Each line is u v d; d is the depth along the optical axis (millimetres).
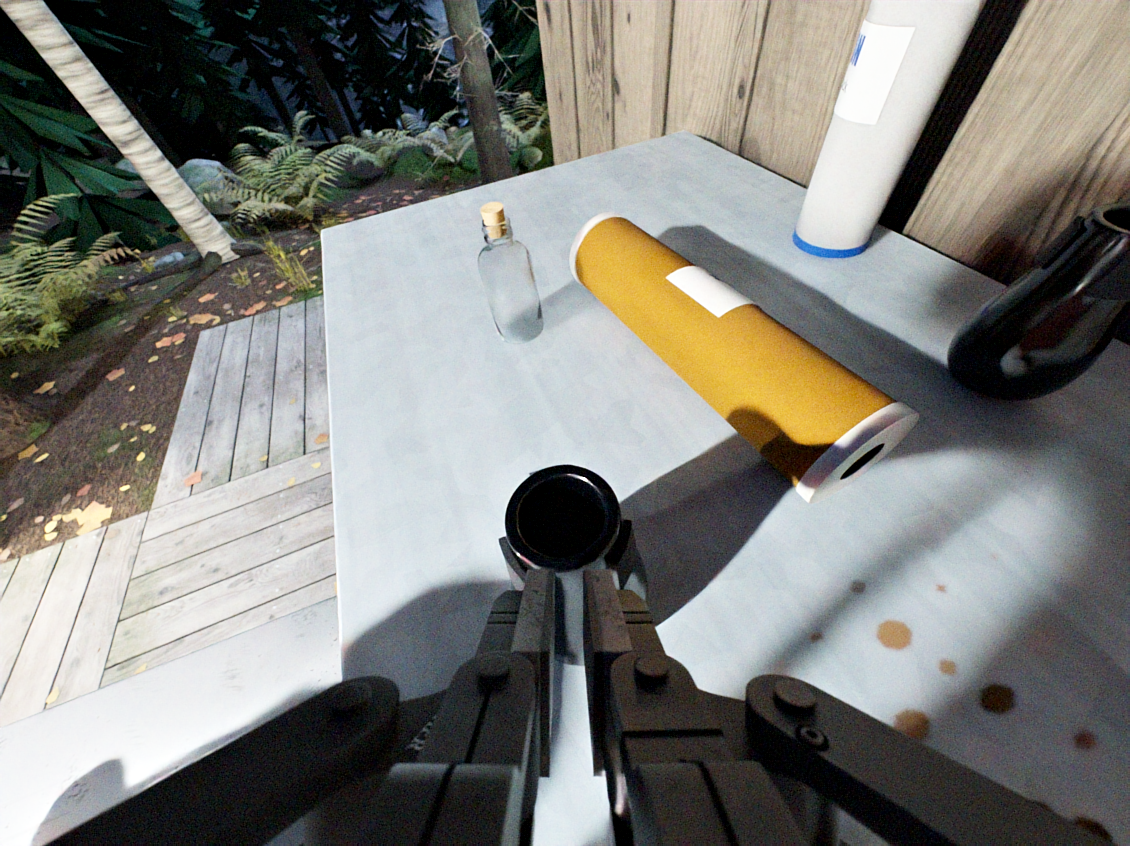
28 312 2097
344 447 285
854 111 293
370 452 280
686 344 248
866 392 192
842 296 331
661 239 413
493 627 83
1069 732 159
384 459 275
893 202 405
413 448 278
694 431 264
